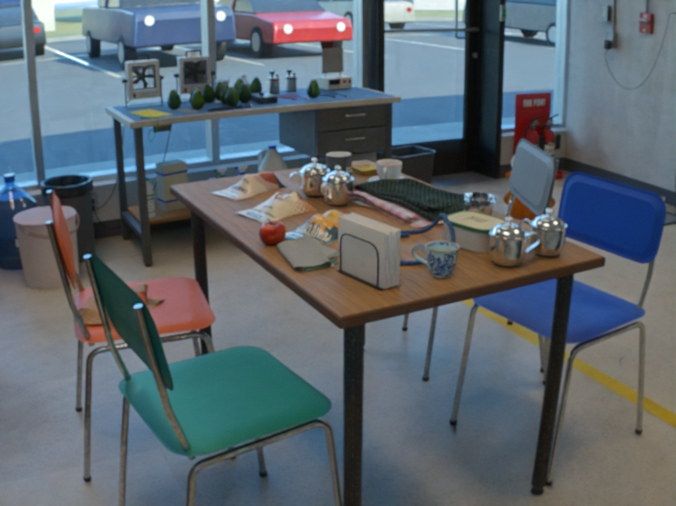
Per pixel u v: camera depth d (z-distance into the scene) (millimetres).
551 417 2056
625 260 3978
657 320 3259
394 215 2195
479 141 5656
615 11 5084
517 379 2813
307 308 3454
